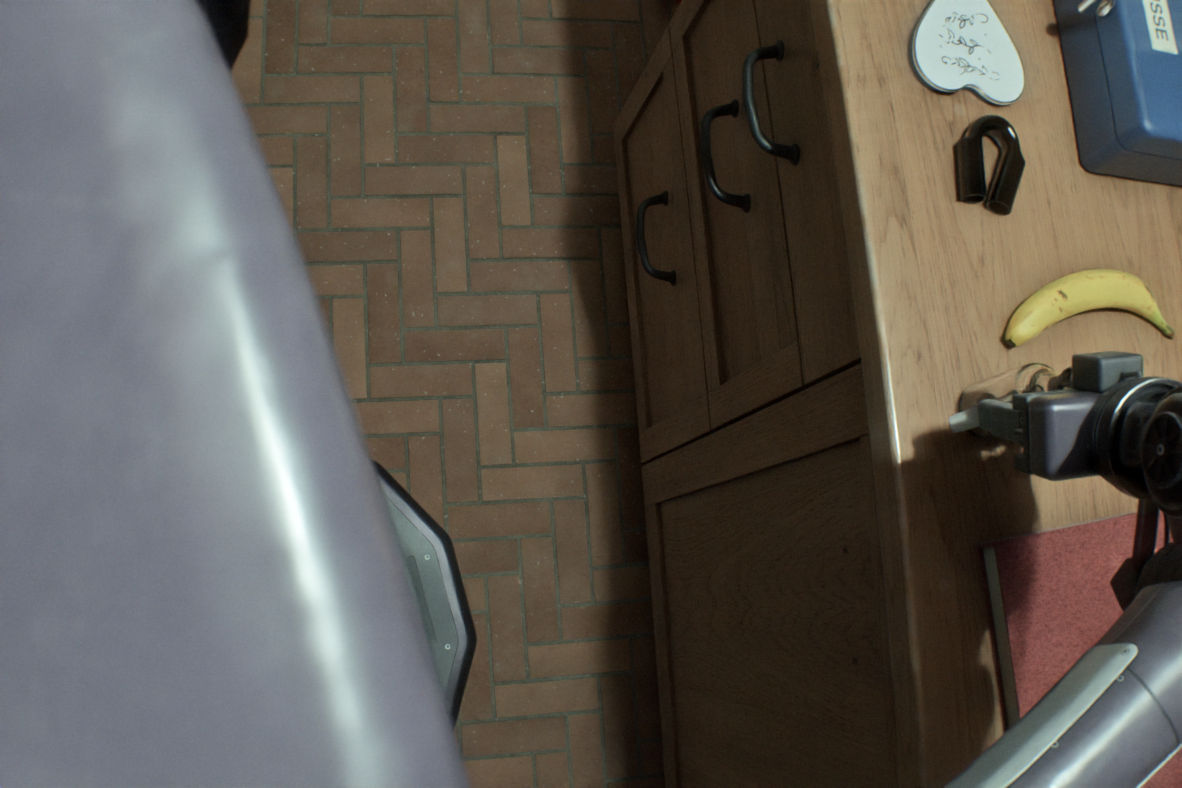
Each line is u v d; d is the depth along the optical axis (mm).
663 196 1401
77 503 87
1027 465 607
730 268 1201
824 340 945
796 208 994
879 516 799
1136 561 560
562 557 1639
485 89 1765
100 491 87
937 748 738
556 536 1643
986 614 765
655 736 1612
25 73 93
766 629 1123
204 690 86
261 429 92
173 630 86
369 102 1722
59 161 92
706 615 1323
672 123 1367
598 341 1716
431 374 1655
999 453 792
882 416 791
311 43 1723
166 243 93
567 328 1710
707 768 1328
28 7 94
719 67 1204
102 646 85
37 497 86
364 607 92
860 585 903
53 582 85
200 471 89
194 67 100
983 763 443
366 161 1701
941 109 843
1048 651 741
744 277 1159
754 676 1160
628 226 1607
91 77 94
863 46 840
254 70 1695
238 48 213
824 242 937
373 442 1618
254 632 88
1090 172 862
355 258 1667
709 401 1266
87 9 95
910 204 818
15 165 91
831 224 921
